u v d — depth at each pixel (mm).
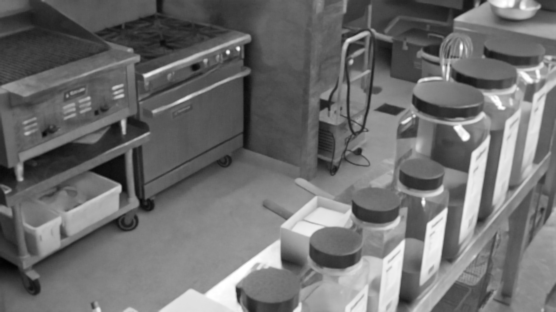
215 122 4545
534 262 1741
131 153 3964
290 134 4648
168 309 934
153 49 4429
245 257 3952
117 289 3672
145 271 3816
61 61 3570
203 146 4510
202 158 4541
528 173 1480
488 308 1580
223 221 4281
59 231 3588
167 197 4521
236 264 3891
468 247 1167
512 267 1578
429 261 1083
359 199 963
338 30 4688
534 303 1597
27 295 3608
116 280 3740
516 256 1562
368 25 6420
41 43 3821
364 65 4792
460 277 2264
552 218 1928
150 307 3549
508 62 1338
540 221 2574
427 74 5834
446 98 1129
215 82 4437
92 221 3827
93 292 3644
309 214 1243
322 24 4352
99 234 4126
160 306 3557
